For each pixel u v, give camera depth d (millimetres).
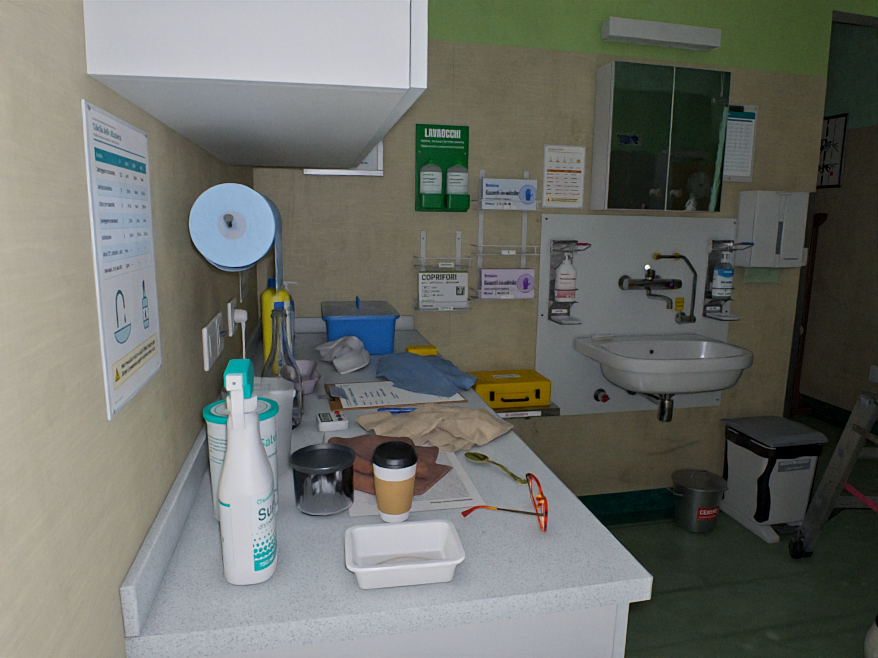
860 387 3923
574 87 2374
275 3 573
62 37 493
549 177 2417
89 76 557
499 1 2254
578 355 2587
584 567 761
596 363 2613
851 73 3903
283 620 650
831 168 4093
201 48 567
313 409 1386
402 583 713
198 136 983
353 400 1448
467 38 2255
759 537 2562
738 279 2695
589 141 2428
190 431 986
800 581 2235
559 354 2567
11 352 403
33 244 439
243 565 705
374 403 1427
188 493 881
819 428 3967
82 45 538
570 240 2452
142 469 706
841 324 4062
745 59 2510
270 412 846
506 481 1015
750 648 1874
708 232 2613
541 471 1058
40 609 429
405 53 607
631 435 2724
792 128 2615
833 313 4126
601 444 2699
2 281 392
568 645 737
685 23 2424
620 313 2593
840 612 2046
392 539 786
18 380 411
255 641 644
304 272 2285
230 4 565
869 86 3775
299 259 2272
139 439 698
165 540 737
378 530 783
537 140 2382
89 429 542
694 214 2588
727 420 2749
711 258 2635
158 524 732
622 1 2353
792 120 2608
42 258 454
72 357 508
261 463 711
